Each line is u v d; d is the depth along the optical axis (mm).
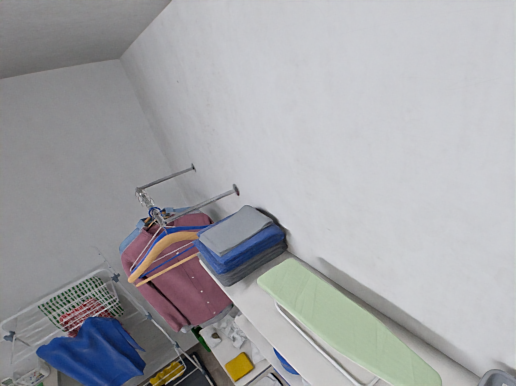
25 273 1315
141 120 1455
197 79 688
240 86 559
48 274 1415
